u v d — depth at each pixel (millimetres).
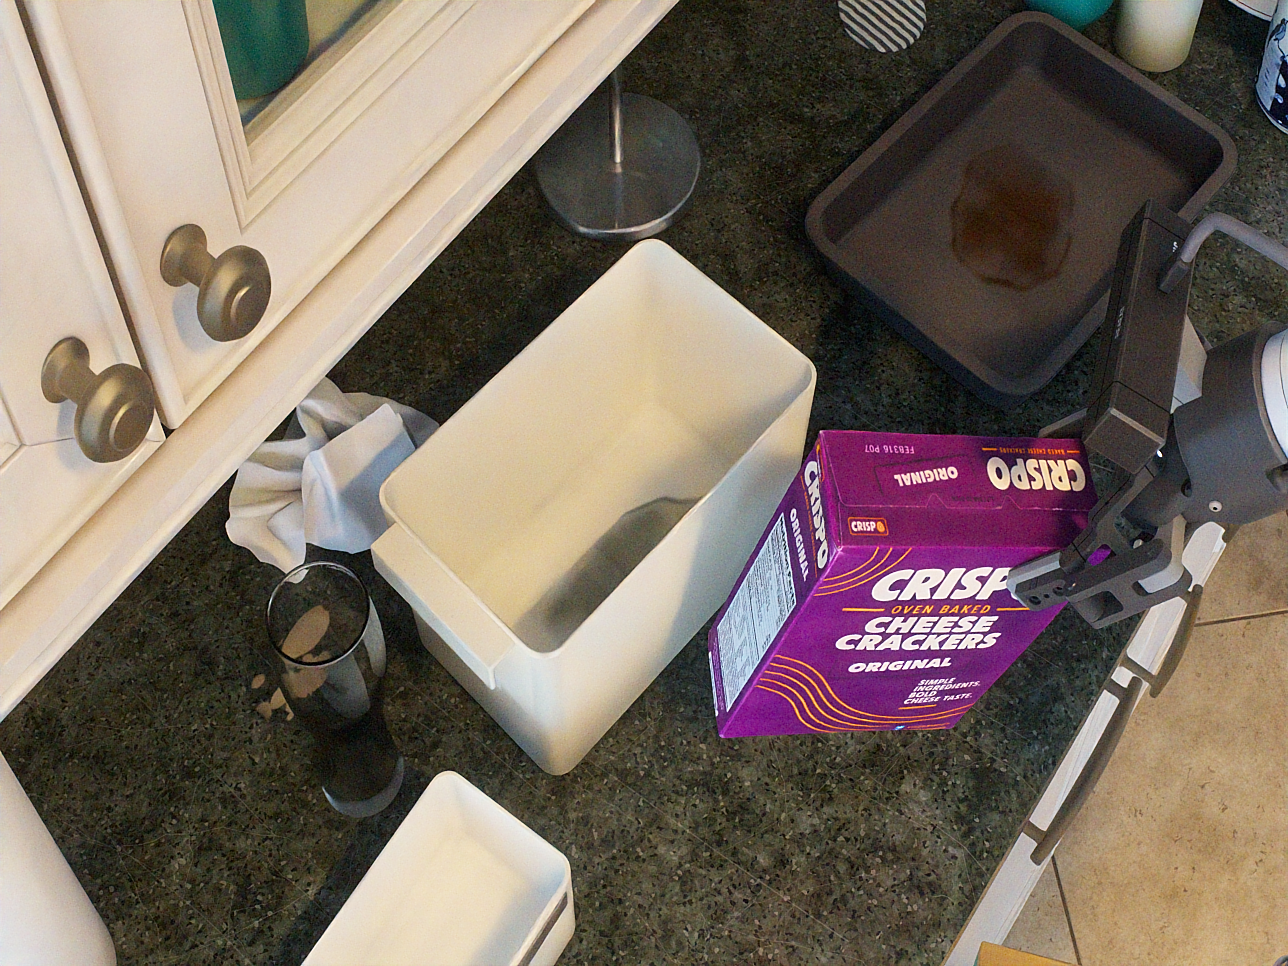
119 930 1037
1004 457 865
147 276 614
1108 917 1975
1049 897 1990
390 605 1154
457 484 1086
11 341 568
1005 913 1728
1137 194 1328
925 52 1426
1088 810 2047
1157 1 1355
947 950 1027
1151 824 2035
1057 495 862
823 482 834
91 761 1099
